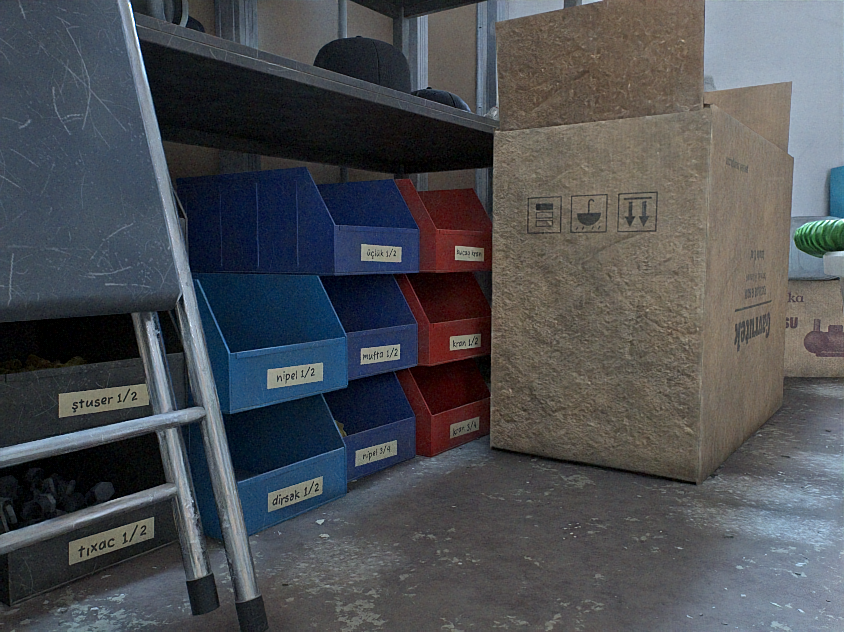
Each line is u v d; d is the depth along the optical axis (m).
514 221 1.220
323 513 0.972
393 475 1.139
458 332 1.284
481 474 1.144
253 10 1.500
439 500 1.023
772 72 2.275
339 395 1.326
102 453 0.979
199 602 0.647
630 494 1.050
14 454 0.525
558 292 1.184
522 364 1.230
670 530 0.914
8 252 0.534
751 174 1.262
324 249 1.046
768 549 0.857
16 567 0.721
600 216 1.137
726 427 1.211
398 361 1.182
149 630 0.673
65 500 0.967
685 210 1.064
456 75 2.241
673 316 1.083
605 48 1.102
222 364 0.855
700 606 0.718
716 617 0.696
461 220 1.411
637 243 1.106
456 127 1.250
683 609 0.711
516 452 1.257
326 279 1.324
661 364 1.099
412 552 0.845
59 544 0.755
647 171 1.091
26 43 0.585
